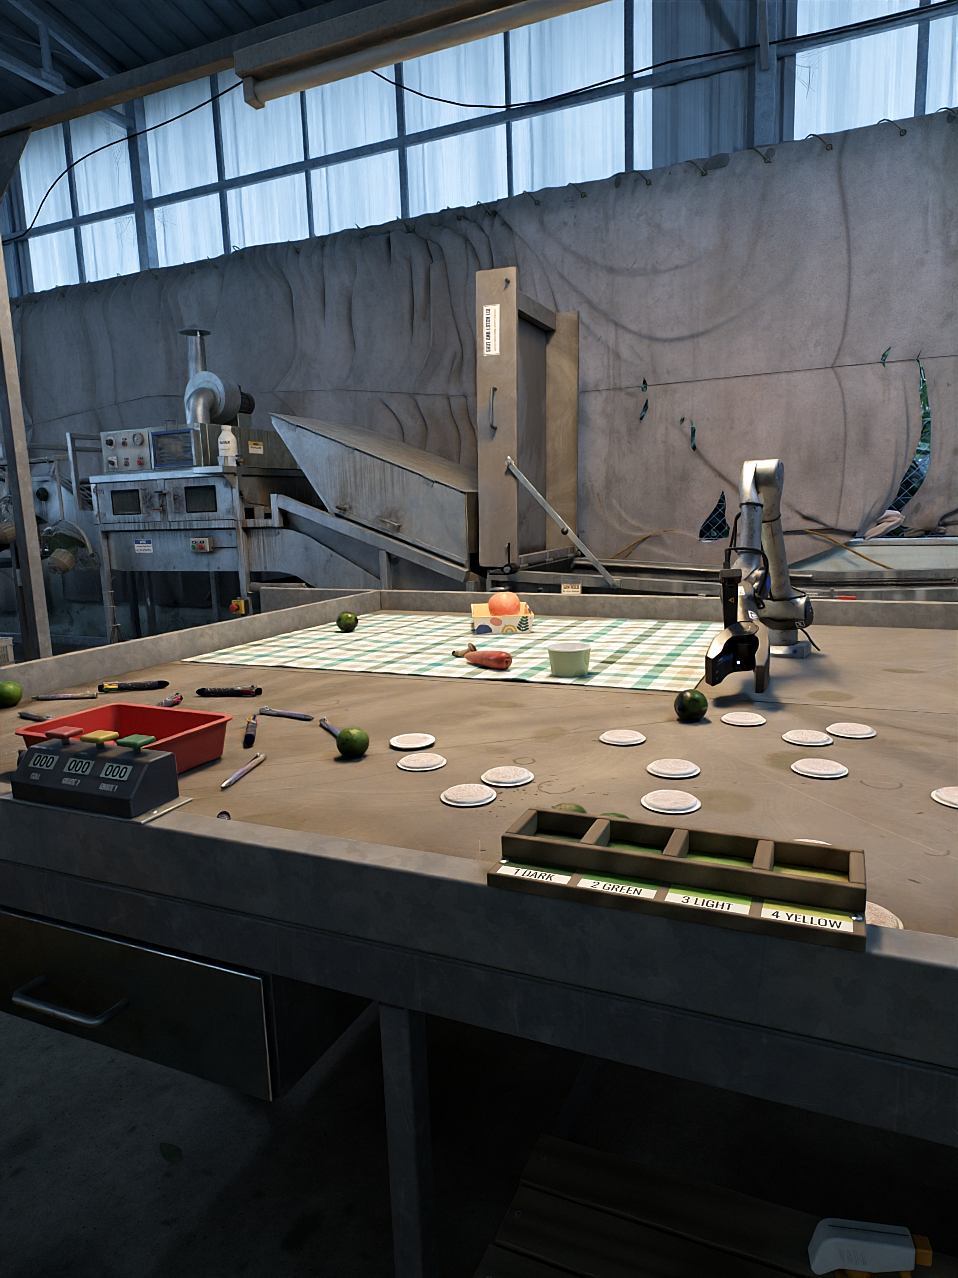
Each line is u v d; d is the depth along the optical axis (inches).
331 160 210.02
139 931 31.06
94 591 265.36
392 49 46.50
